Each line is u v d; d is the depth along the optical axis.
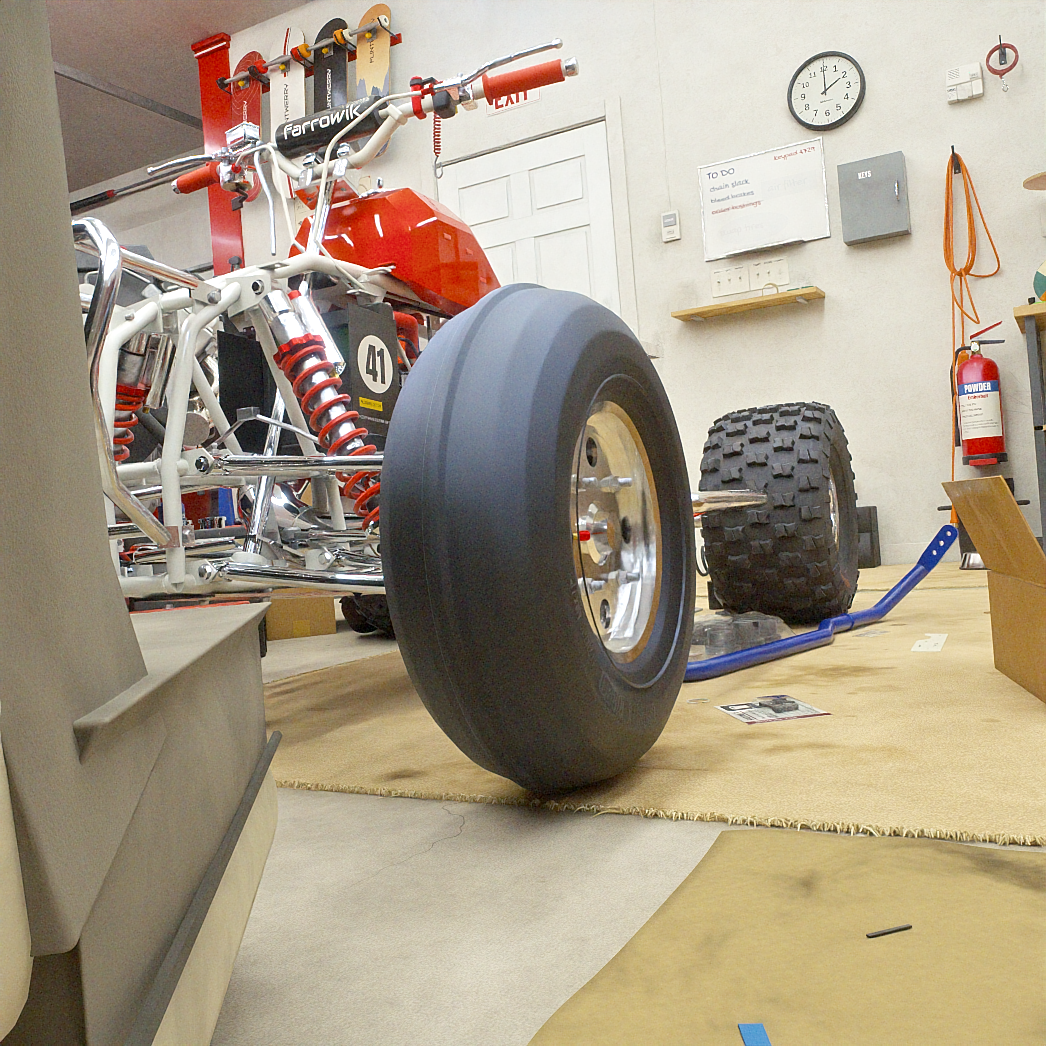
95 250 1.108
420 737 1.378
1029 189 3.589
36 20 0.269
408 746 1.326
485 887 0.806
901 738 1.159
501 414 0.847
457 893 0.797
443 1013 0.601
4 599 0.237
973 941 0.626
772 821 0.896
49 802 0.244
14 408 0.243
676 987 0.589
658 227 4.371
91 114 6.385
